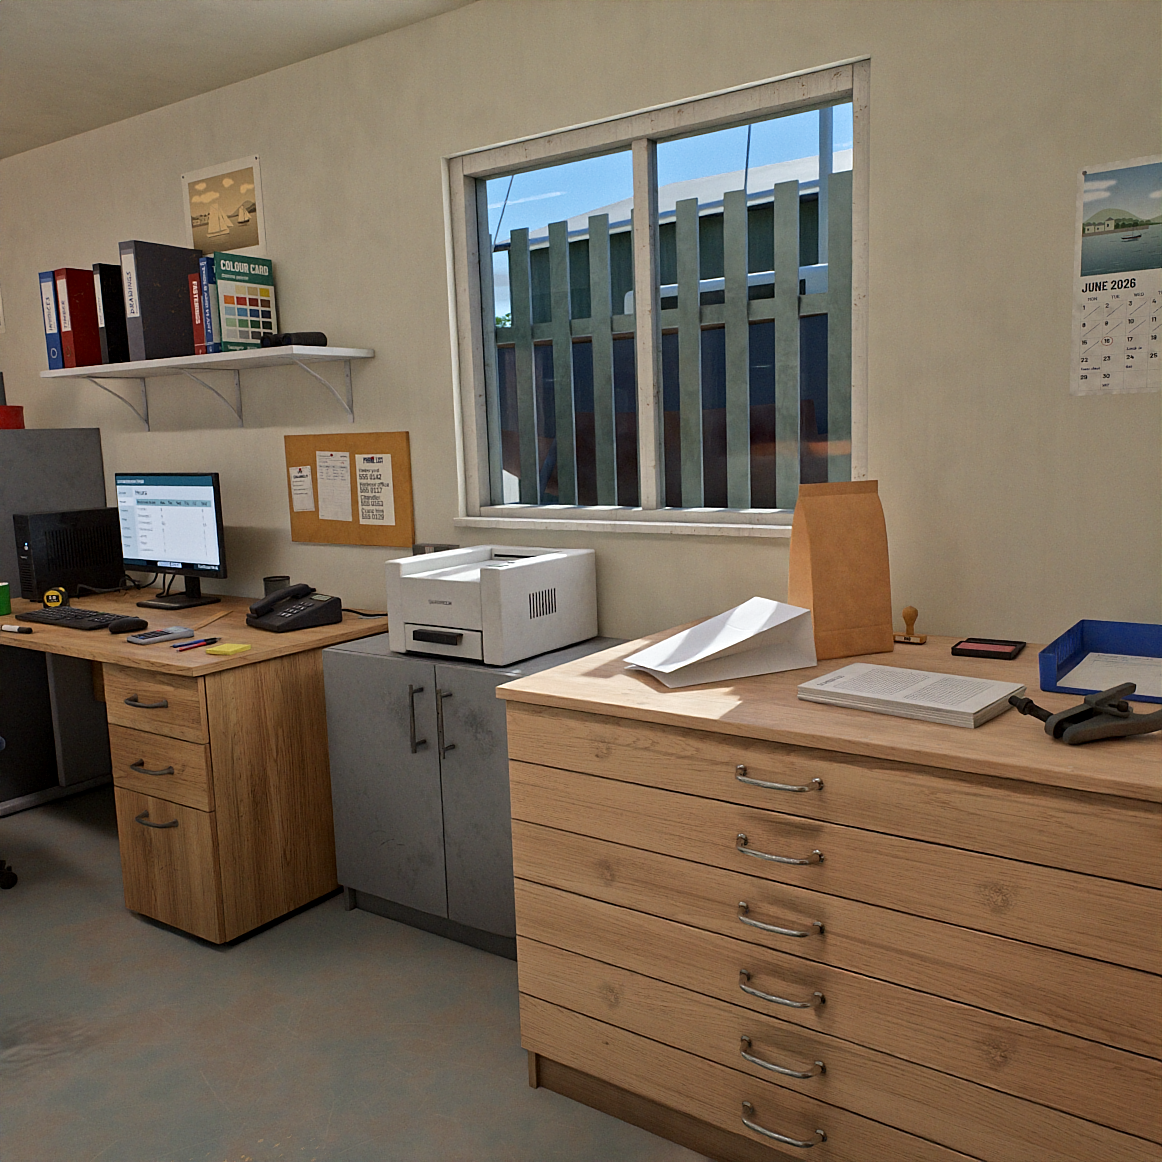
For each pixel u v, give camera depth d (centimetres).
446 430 302.1
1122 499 204.5
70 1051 227.4
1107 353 202.5
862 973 161.7
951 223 215.8
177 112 351.5
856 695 171.9
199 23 285.5
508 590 245.3
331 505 331.8
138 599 363.6
